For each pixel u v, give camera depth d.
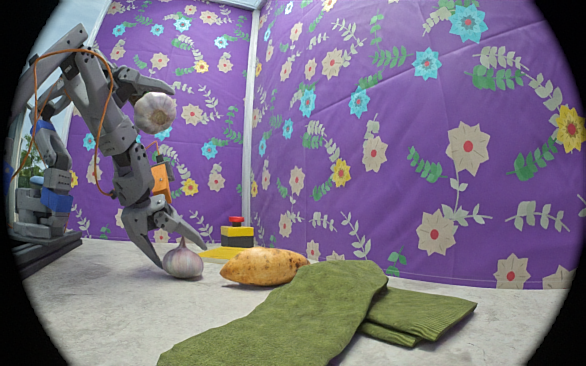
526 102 0.191
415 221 0.324
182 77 0.741
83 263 0.298
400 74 0.352
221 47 0.816
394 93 0.363
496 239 0.221
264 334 0.148
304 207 0.550
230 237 0.643
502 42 0.205
